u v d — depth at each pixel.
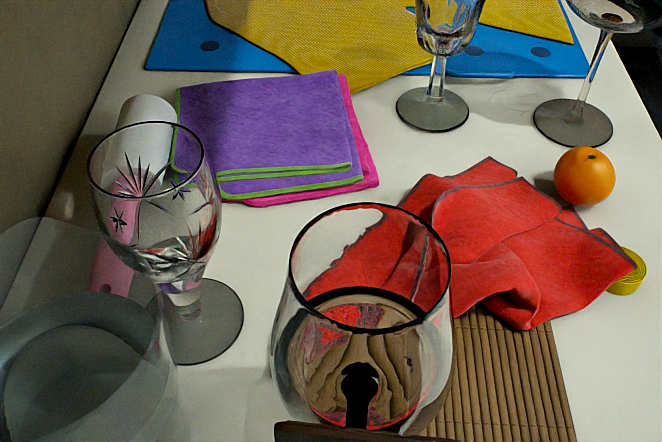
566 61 0.689
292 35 0.712
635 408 0.420
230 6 0.756
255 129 0.587
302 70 0.668
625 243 0.518
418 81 0.669
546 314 0.456
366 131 0.613
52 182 0.558
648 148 0.599
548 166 0.581
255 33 0.716
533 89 0.661
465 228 0.483
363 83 0.654
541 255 0.498
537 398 0.420
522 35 0.724
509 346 0.447
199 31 0.725
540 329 0.457
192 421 0.412
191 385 0.429
